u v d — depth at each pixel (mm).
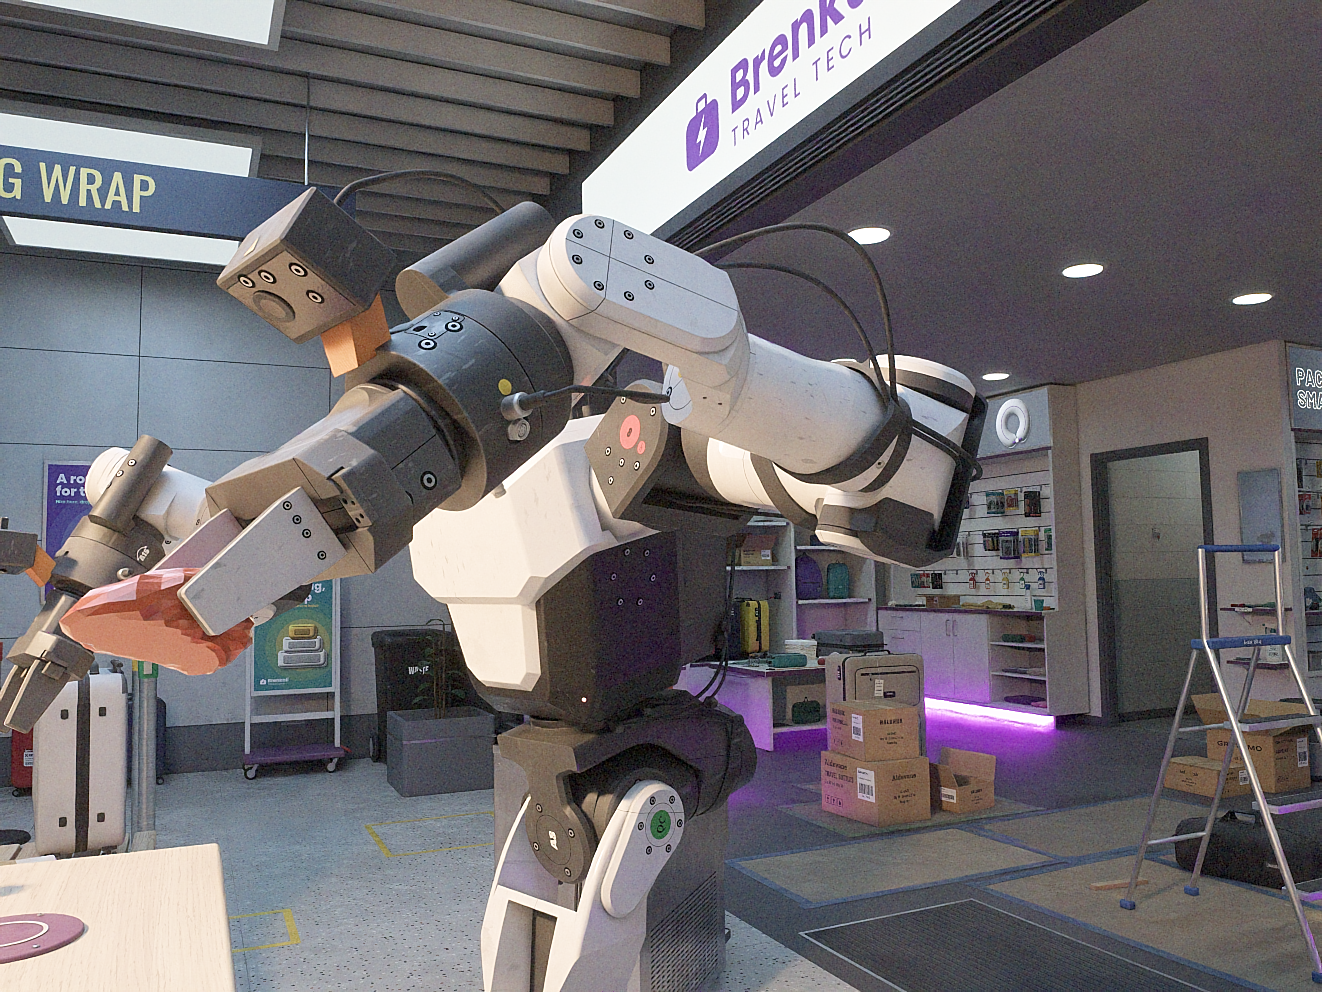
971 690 8445
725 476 811
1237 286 5302
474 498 476
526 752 1065
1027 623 8472
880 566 10248
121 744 2709
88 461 6342
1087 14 2222
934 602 8919
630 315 500
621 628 1002
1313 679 6468
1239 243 4593
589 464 959
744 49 3184
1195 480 8558
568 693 990
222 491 436
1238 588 6770
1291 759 5426
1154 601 8235
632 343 513
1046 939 3301
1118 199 4032
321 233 417
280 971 3135
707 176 3402
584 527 941
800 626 9769
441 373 443
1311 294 5469
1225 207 4129
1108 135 3431
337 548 398
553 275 495
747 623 9128
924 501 632
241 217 4090
